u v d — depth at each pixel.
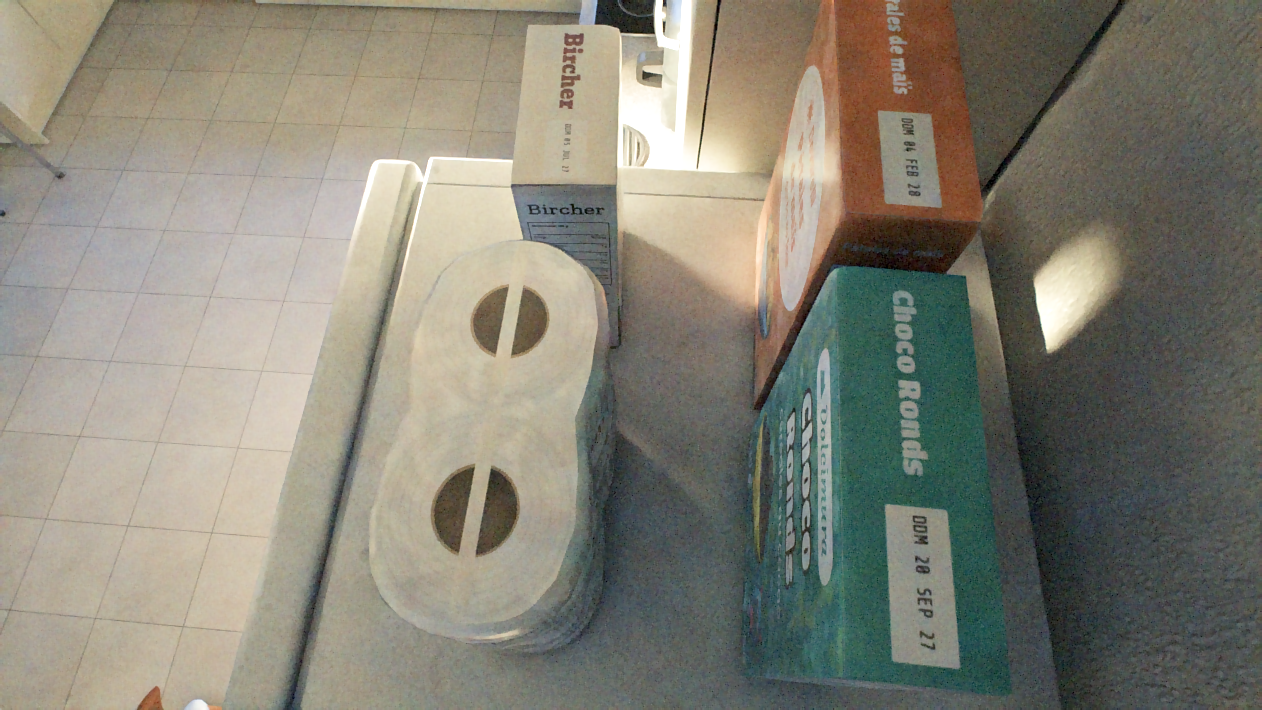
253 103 3.093
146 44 3.267
